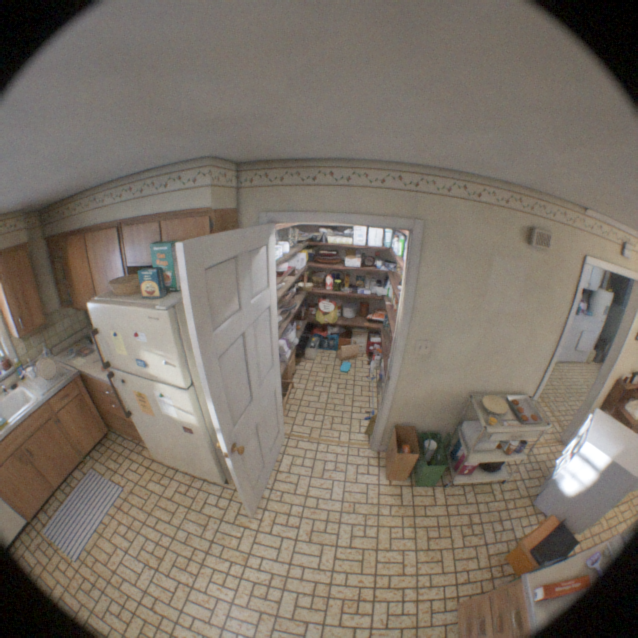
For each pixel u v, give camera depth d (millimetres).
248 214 1591
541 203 1182
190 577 1083
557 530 937
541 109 318
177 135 734
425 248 1485
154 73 305
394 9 179
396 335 1787
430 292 1591
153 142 752
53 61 137
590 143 339
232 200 1498
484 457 1613
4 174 430
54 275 1799
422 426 2067
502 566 1031
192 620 792
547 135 426
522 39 150
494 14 128
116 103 372
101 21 116
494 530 1333
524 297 1458
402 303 1661
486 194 1262
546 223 1223
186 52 266
